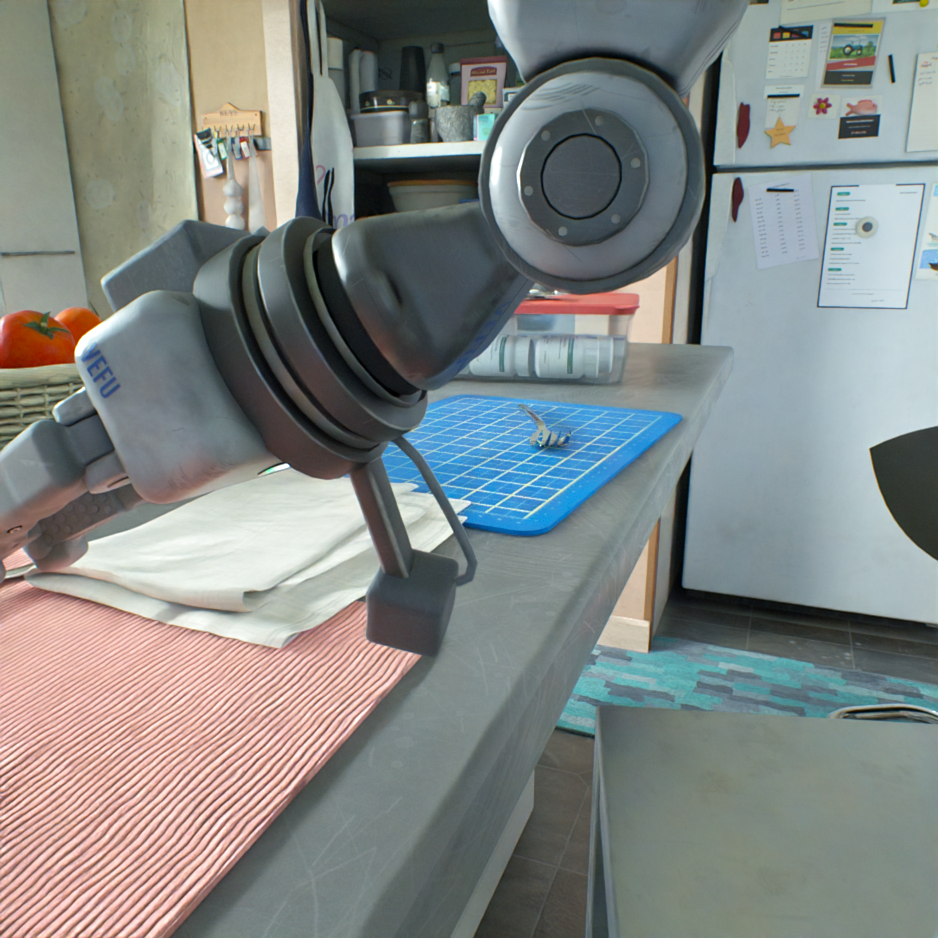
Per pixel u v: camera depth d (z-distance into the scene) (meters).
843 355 2.112
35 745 0.274
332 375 0.195
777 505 2.277
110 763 0.264
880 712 1.077
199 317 0.200
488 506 0.509
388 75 2.616
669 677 2.047
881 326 2.062
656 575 2.144
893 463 1.049
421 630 0.243
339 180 2.181
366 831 0.237
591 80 0.168
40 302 2.406
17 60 2.258
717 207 2.096
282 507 0.493
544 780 1.675
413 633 0.244
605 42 0.169
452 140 2.178
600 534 0.470
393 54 2.807
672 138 0.167
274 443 0.205
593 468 0.589
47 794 0.250
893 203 1.980
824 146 2.002
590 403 0.832
